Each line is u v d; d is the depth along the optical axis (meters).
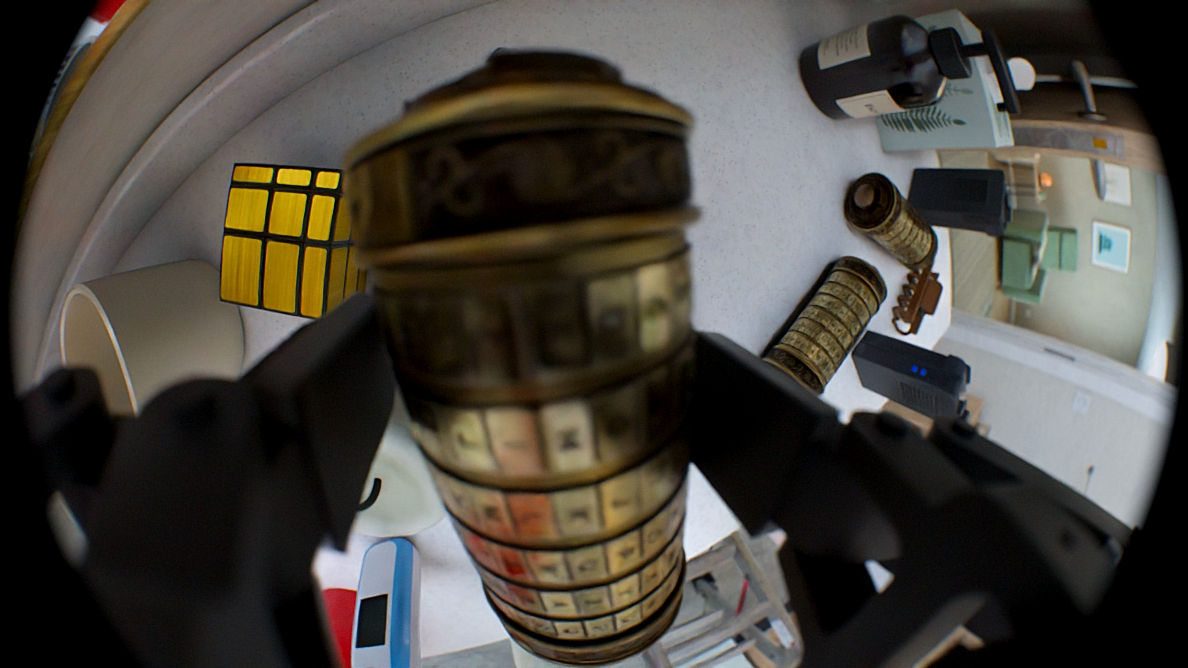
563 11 0.165
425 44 0.149
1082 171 1.069
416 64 0.151
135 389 0.056
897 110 0.173
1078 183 1.189
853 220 0.241
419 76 0.153
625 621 0.055
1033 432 0.683
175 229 0.118
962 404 0.184
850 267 0.226
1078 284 1.538
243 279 0.101
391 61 0.146
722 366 0.061
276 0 0.072
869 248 0.271
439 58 0.154
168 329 0.083
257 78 0.097
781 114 0.218
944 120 0.179
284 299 0.109
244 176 0.093
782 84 0.214
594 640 0.055
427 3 0.126
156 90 0.052
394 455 0.079
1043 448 0.618
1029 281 1.820
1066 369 0.509
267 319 0.153
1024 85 0.107
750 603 1.743
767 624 1.838
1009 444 0.820
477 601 0.230
